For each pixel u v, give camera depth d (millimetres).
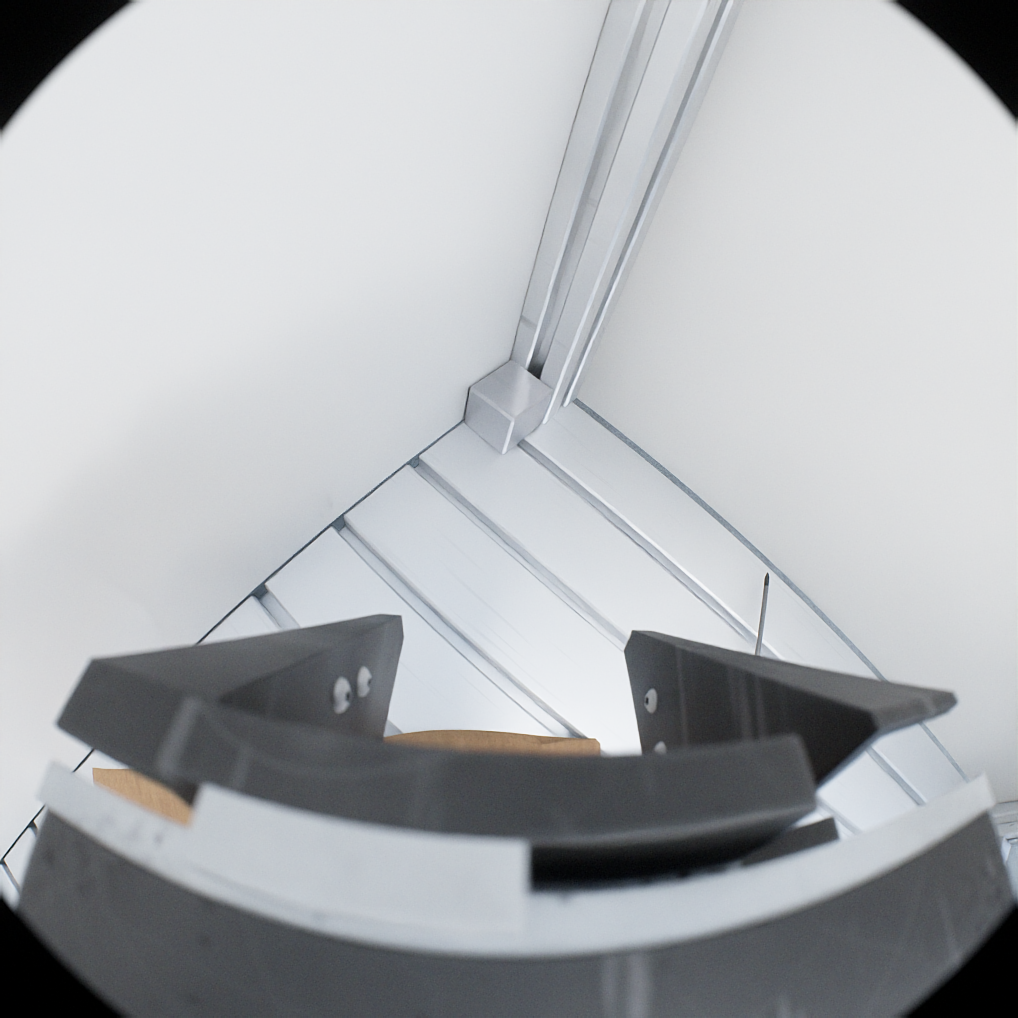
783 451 242
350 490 249
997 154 59
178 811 157
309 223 111
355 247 133
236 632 214
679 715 89
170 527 145
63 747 133
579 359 288
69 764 141
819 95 102
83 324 71
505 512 279
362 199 119
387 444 248
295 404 166
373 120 96
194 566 171
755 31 95
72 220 51
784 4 75
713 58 113
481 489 284
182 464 133
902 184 105
